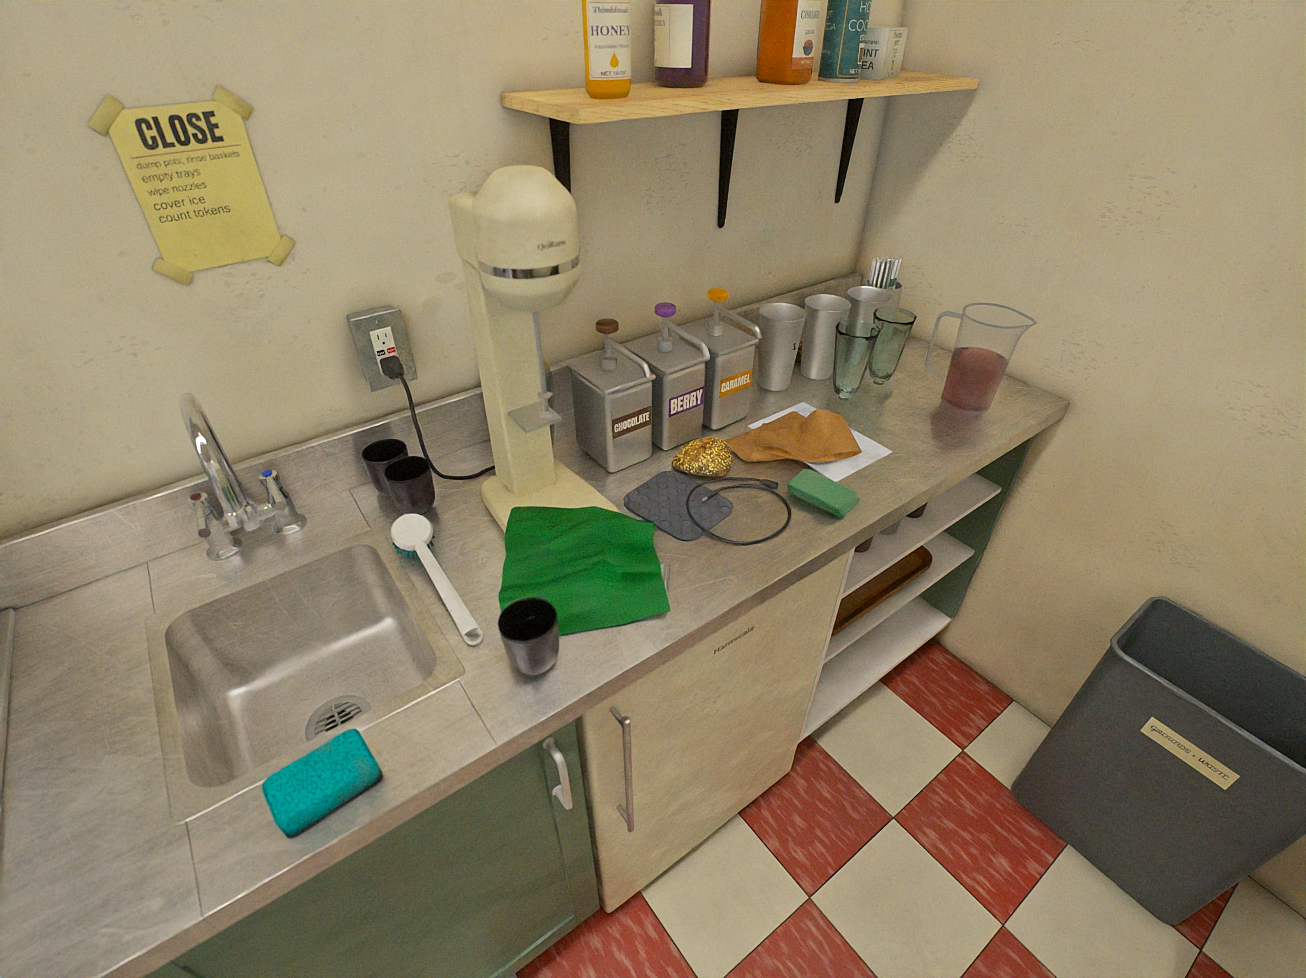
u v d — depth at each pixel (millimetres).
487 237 720
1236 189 1059
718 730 1203
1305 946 1336
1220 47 1007
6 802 687
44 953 575
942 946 1357
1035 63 1231
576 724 941
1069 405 1425
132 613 910
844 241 1671
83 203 765
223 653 986
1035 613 1689
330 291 992
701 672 1036
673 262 1369
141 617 904
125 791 702
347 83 868
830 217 1592
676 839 1375
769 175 1406
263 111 828
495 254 728
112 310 837
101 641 869
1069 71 1191
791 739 1500
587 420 1172
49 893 616
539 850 1018
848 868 1486
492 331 890
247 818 682
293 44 811
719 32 1161
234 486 968
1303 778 1051
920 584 1640
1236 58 996
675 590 956
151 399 916
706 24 1004
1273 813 1110
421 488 1044
